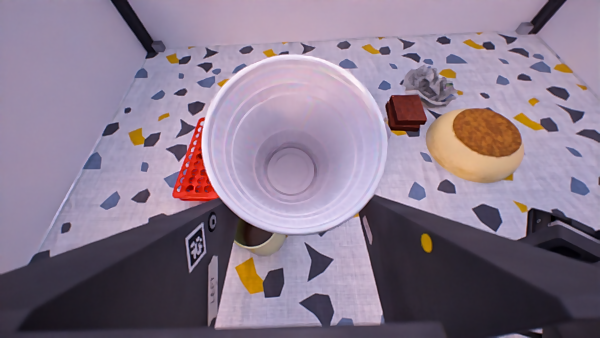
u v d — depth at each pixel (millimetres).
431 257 56
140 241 51
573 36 618
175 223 65
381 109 577
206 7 655
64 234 441
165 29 709
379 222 92
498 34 724
